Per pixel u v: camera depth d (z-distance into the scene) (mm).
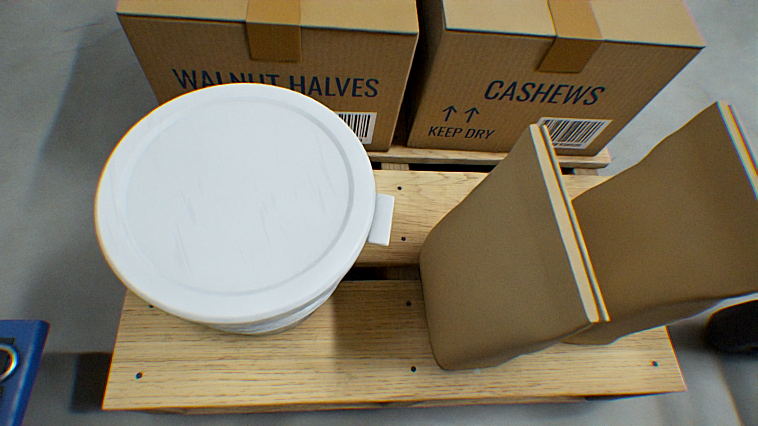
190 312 286
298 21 399
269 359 458
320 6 412
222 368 450
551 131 563
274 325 357
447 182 578
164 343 455
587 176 606
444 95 501
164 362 447
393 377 463
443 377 468
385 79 465
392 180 571
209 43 415
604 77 479
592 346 500
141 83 774
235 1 403
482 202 371
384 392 456
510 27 427
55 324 585
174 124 352
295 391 447
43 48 786
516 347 339
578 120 544
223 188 332
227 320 288
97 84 764
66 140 709
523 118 538
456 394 462
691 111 885
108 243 301
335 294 496
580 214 449
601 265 409
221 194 329
